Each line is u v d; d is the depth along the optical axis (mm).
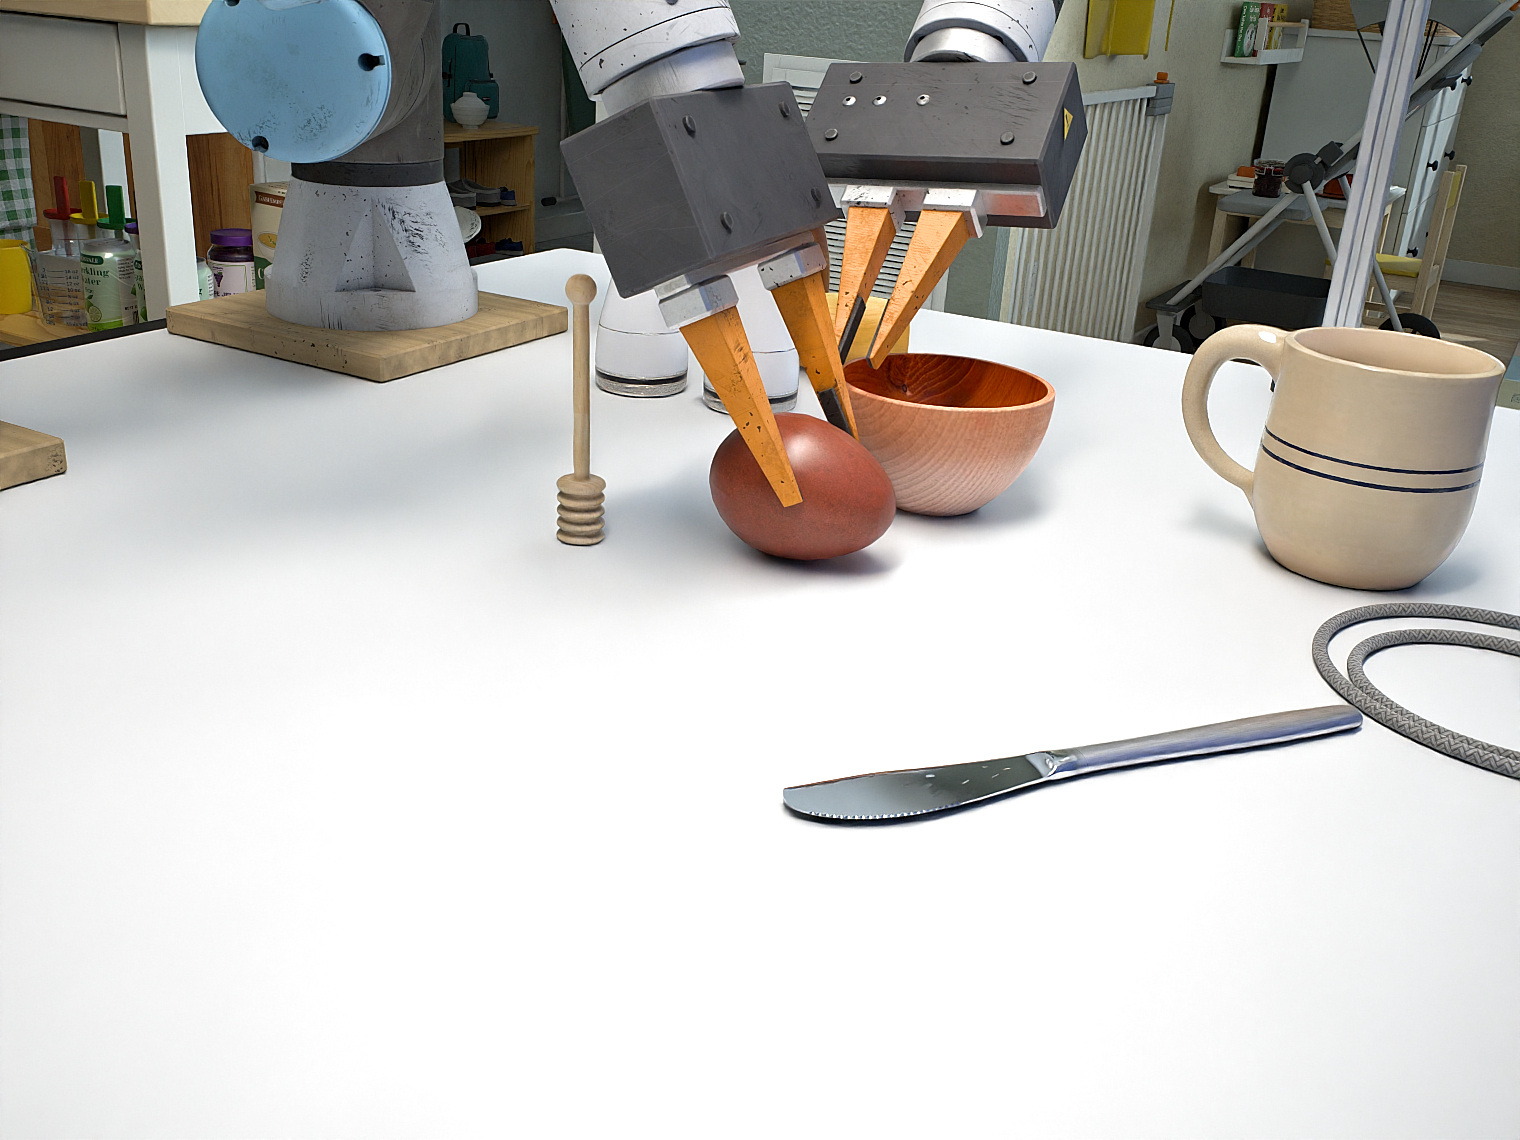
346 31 687
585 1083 313
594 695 479
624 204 518
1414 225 4914
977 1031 336
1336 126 4691
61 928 351
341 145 708
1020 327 1043
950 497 642
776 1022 335
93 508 608
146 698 459
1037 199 626
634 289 528
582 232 5548
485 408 777
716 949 358
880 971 354
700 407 803
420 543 593
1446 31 4724
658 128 503
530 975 345
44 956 341
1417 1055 337
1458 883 405
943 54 660
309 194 845
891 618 551
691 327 534
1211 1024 343
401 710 462
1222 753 467
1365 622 575
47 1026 319
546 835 400
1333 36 4607
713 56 539
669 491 671
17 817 393
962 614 559
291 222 854
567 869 386
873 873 393
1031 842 412
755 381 546
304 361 832
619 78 540
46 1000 327
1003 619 557
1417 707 507
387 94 714
